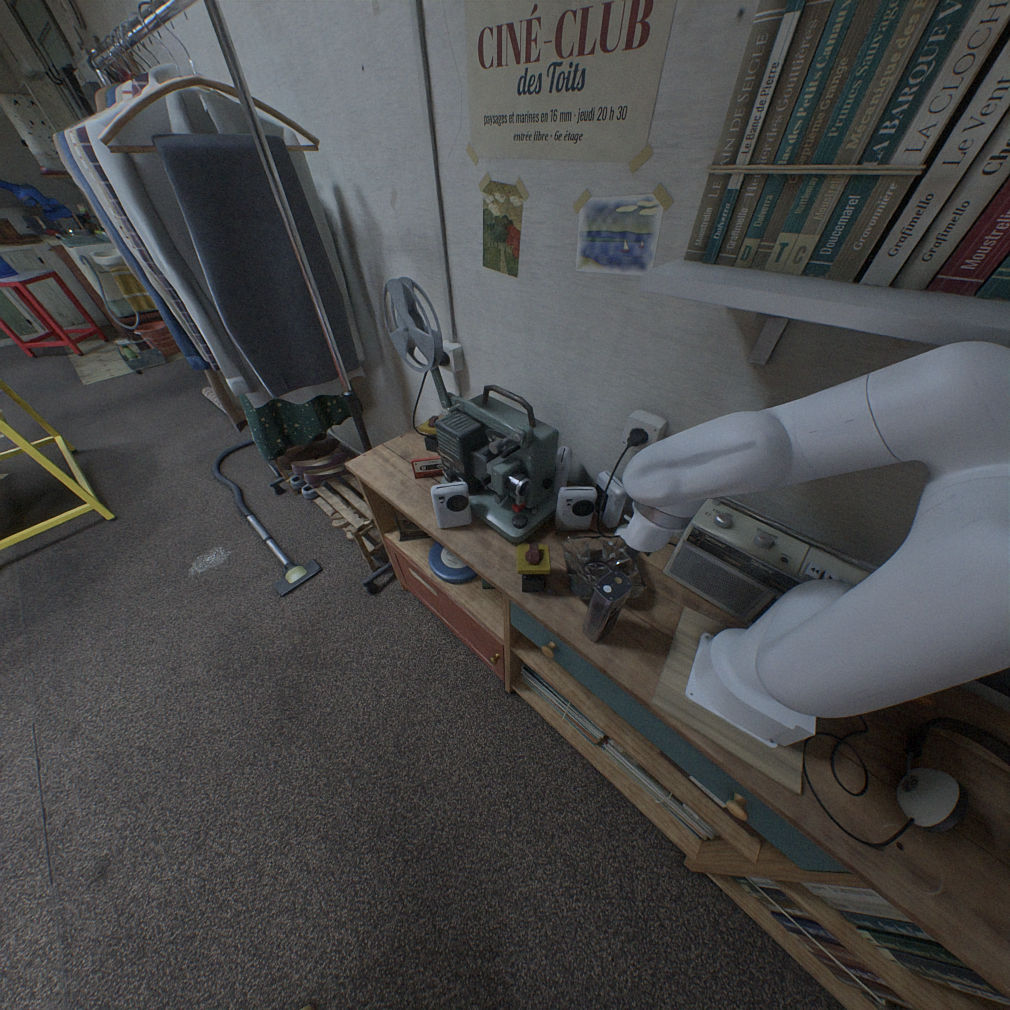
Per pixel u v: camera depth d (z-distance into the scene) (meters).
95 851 0.966
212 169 0.756
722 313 0.545
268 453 1.287
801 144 0.323
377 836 0.980
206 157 0.742
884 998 0.664
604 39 0.471
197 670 1.307
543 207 0.641
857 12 0.272
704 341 0.581
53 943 0.852
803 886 0.642
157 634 1.408
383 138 0.796
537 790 1.047
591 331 0.706
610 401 0.761
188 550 1.712
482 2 0.540
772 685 0.354
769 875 0.637
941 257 0.305
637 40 0.452
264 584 1.569
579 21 0.479
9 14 2.171
